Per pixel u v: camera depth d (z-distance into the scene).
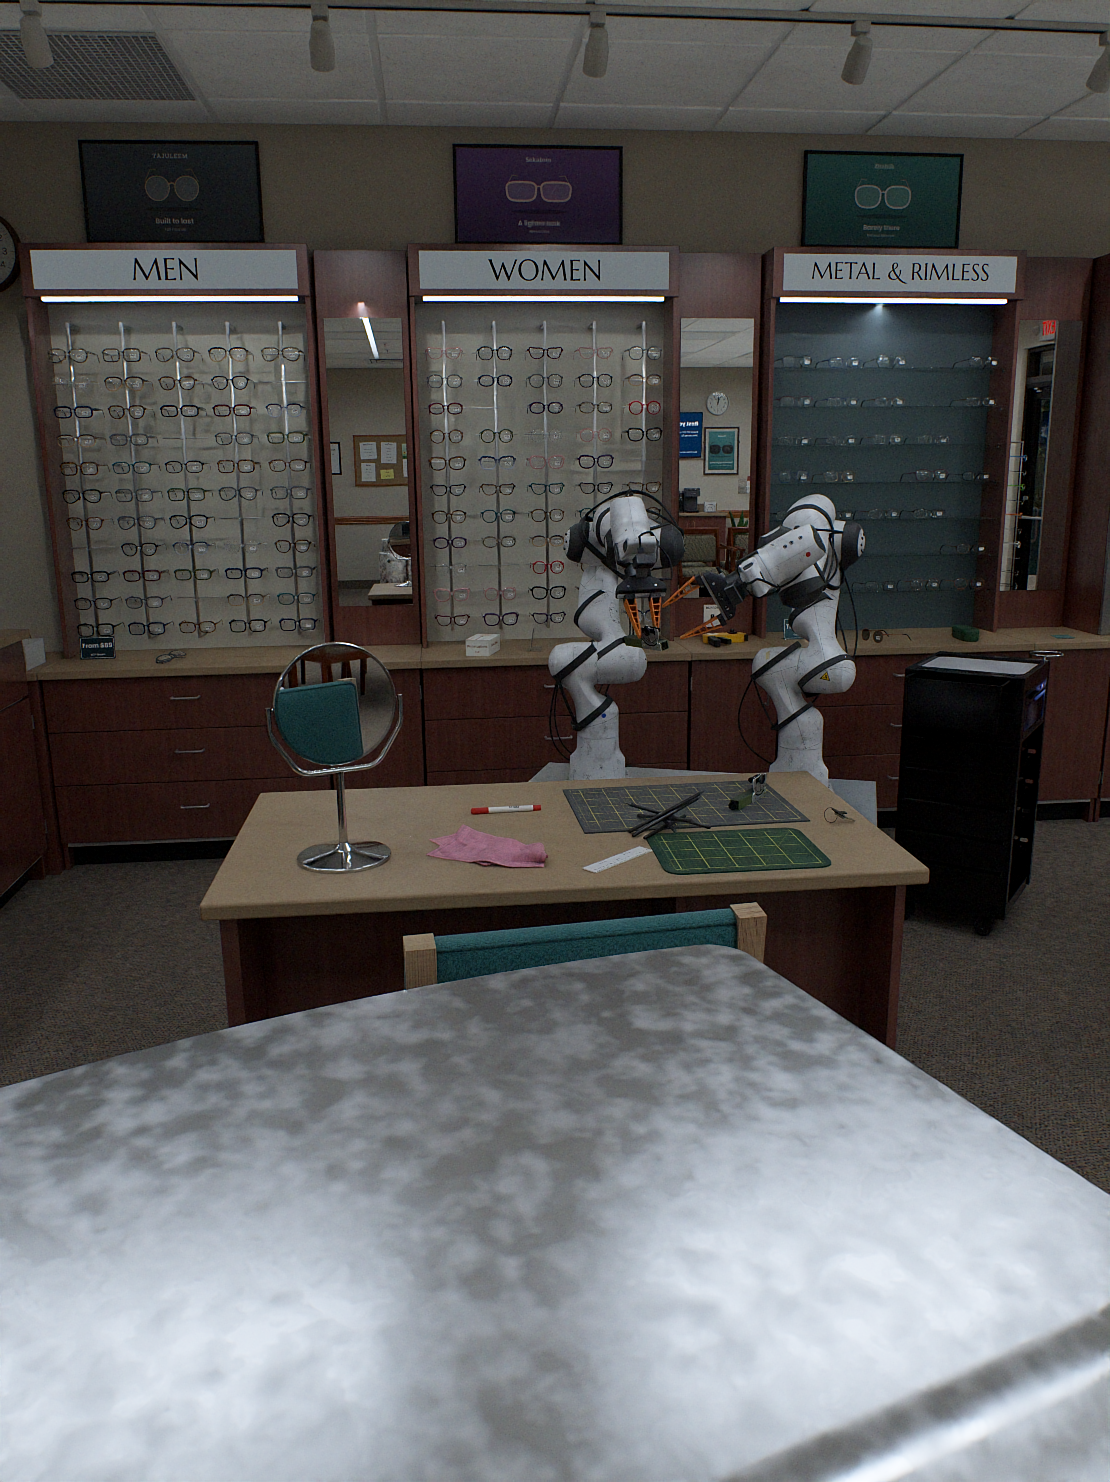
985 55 3.442
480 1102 0.827
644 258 4.087
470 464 4.384
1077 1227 0.679
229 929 1.869
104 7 3.004
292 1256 0.665
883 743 4.352
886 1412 0.548
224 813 4.140
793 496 4.547
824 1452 0.527
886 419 4.515
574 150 4.182
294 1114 0.814
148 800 4.099
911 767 3.450
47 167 4.019
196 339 4.175
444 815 2.259
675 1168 0.745
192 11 3.044
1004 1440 0.547
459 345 4.279
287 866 1.976
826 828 2.147
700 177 4.263
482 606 4.516
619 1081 0.853
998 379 4.451
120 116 3.928
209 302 4.111
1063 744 4.435
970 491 4.620
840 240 4.357
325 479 4.371
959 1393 0.560
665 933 1.296
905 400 4.506
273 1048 0.908
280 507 4.345
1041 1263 0.649
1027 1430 0.553
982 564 4.644
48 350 4.091
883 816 4.503
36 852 3.928
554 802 2.338
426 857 2.014
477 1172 0.743
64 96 3.677
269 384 4.238
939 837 3.441
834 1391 0.561
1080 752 4.450
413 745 4.157
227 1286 0.640
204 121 4.004
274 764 4.118
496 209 4.200
